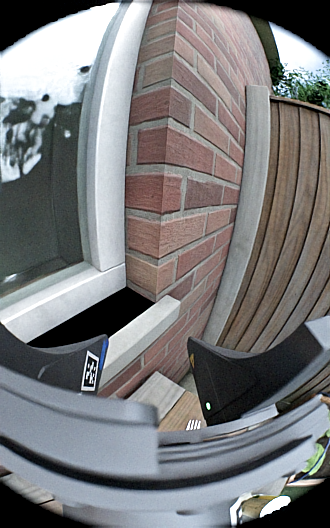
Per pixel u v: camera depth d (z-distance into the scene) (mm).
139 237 284
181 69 129
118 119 187
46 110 744
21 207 1026
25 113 614
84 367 76
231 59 192
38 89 528
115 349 221
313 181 389
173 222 273
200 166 279
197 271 452
